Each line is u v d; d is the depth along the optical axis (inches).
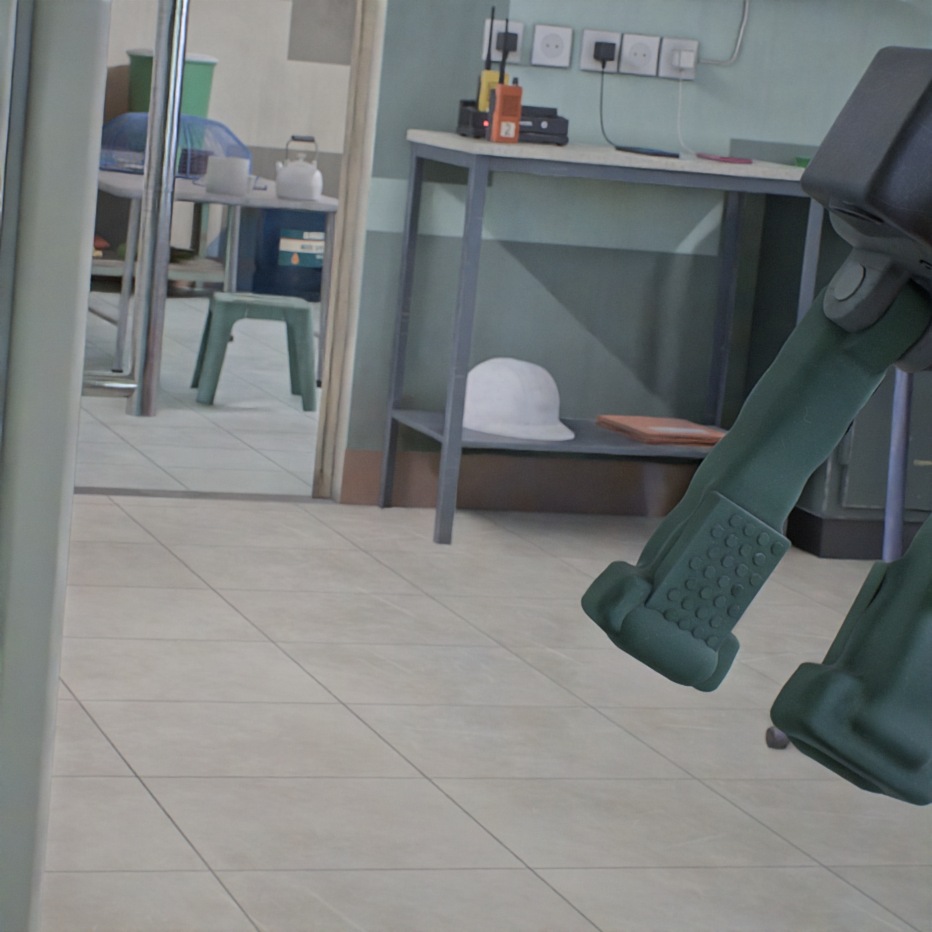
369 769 149.23
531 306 234.53
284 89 406.10
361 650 177.92
